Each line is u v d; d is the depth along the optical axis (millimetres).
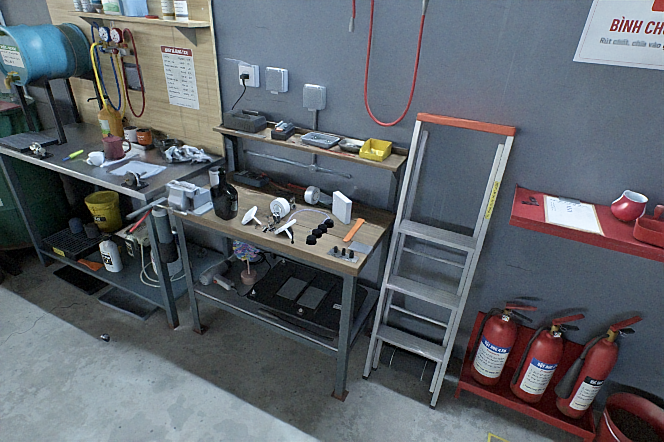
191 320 2218
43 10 2312
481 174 1589
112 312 2243
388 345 1992
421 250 1877
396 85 1584
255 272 2062
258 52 1798
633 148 1323
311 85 1731
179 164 2019
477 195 1635
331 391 1863
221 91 1991
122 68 2093
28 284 2415
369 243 1547
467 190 1645
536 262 1650
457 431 1719
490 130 1404
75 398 1770
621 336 1627
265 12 1696
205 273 1982
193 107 2069
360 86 1653
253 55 1816
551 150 1437
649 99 1247
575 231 1239
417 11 1431
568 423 1643
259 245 1613
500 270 1740
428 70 1504
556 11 1253
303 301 1883
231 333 2148
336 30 1594
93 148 2156
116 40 2012
